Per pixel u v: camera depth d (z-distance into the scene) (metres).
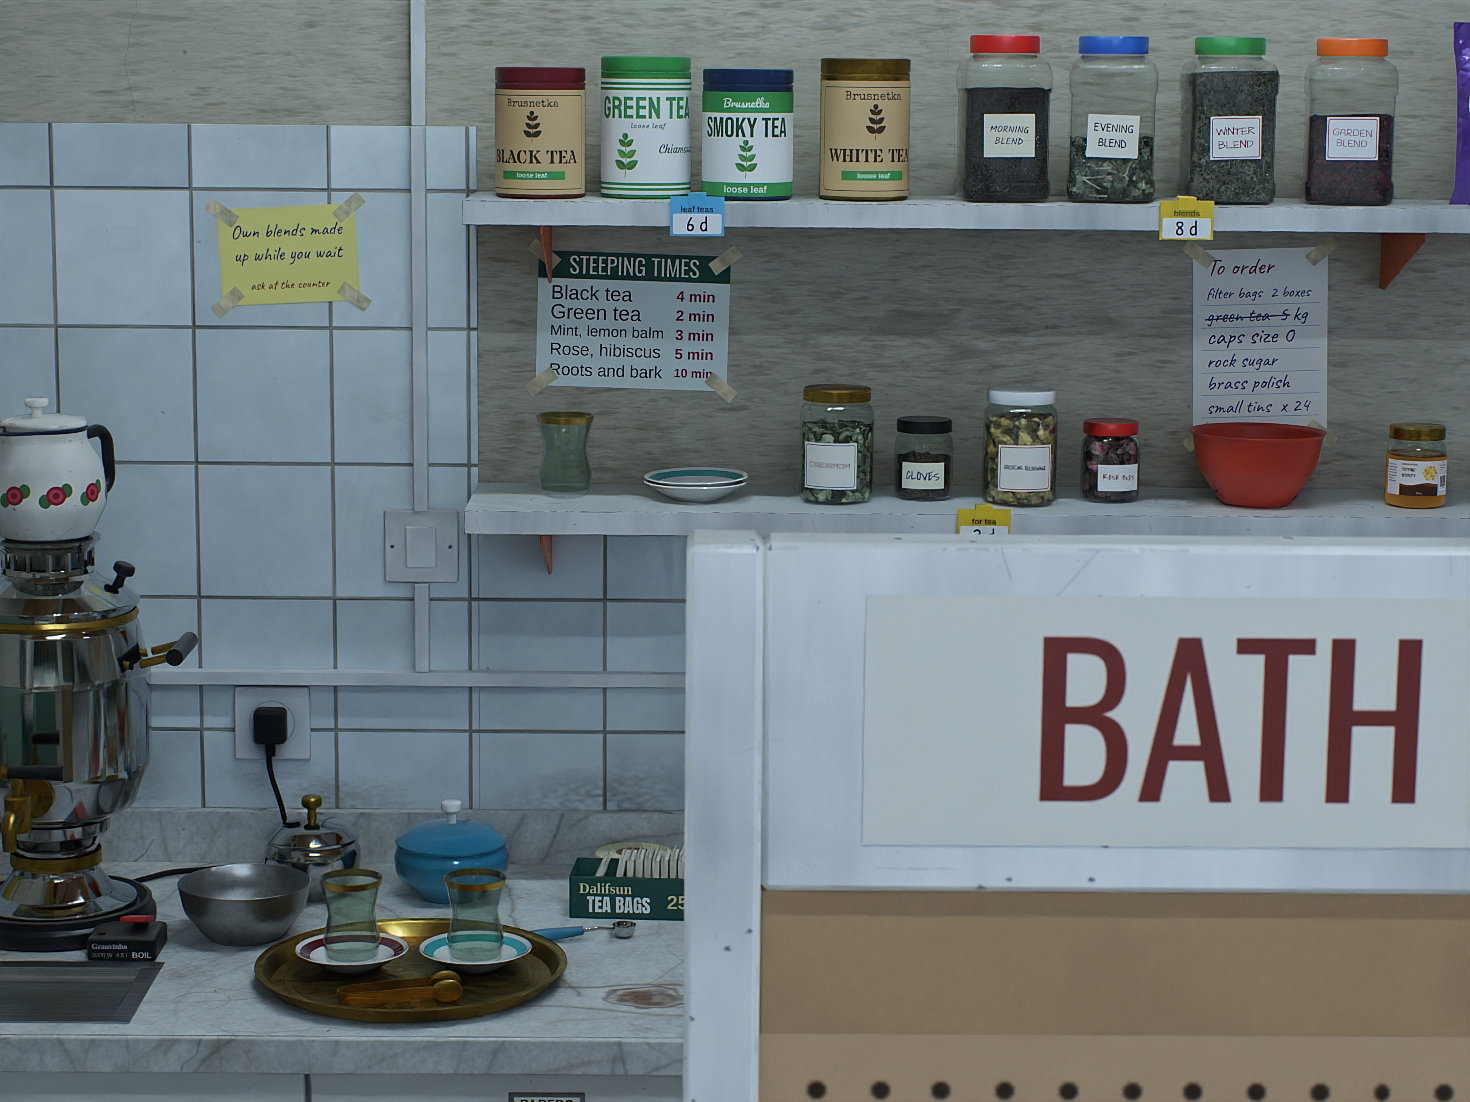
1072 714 1.188
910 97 3.290
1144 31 3.281
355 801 3.403
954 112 3.293
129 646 3.075
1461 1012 1.217
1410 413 3.353
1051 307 3.330
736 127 3.129
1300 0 3.277
